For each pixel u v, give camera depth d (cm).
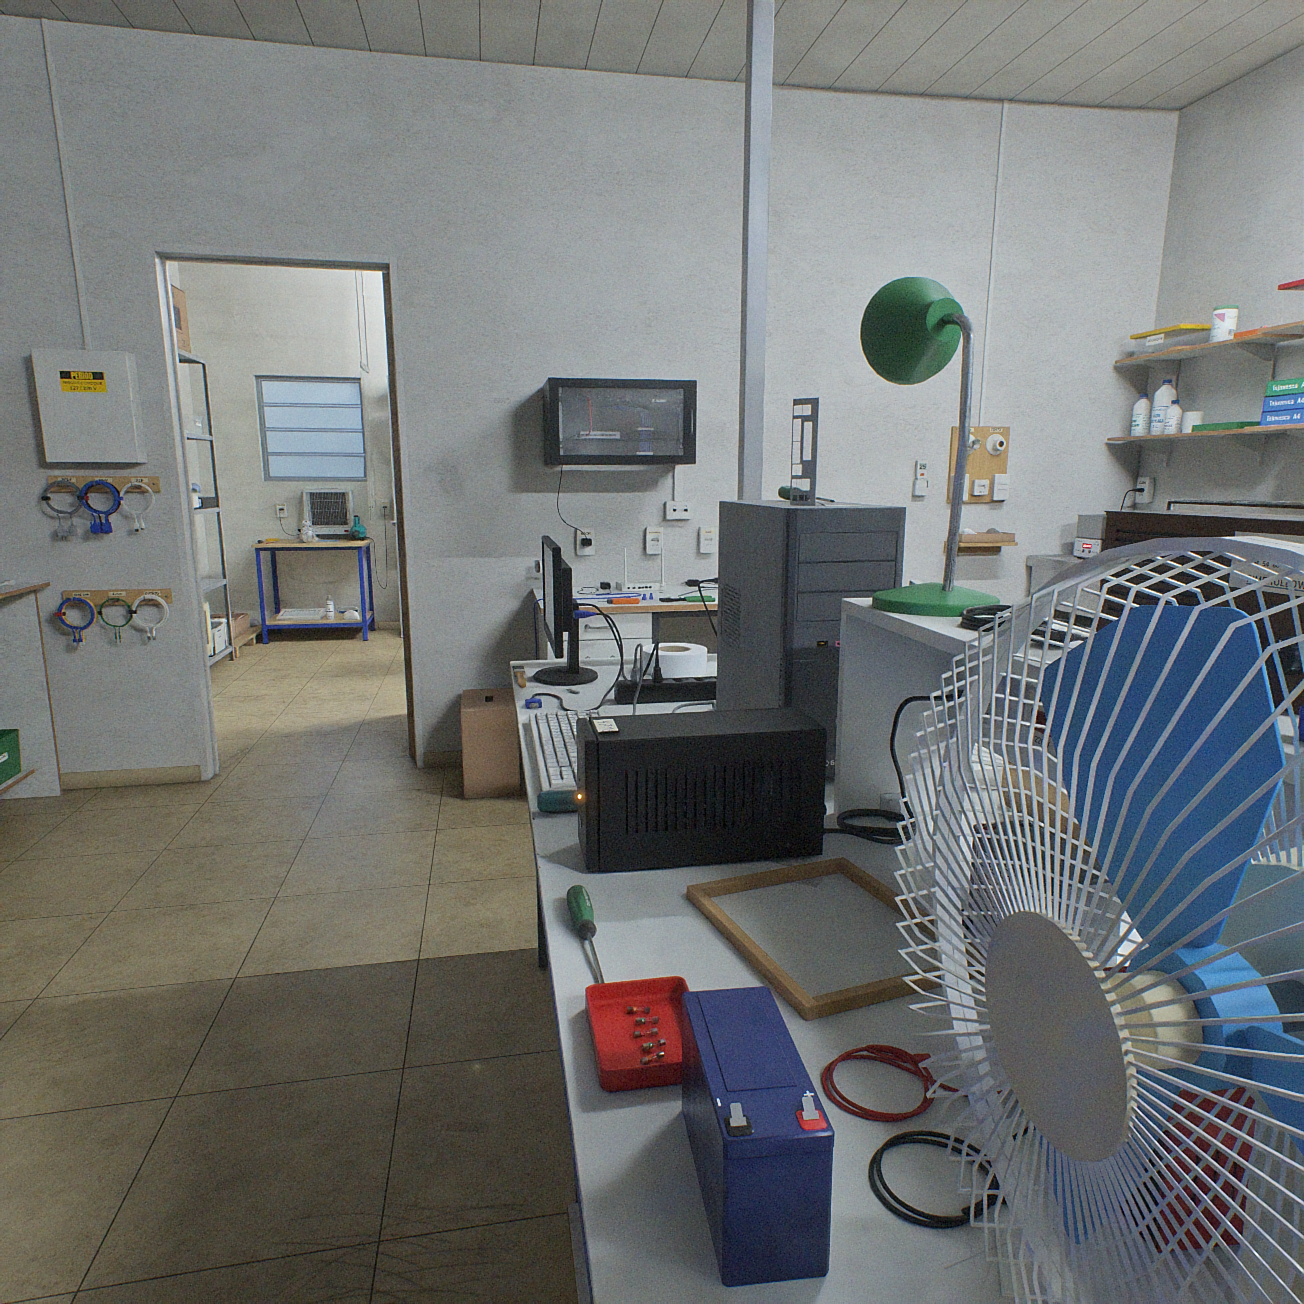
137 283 342.8
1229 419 378.9
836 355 395.0
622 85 359.9
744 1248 52.6
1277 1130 31.7
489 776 357.7
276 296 689.1
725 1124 52.4
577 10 311.5
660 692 185.8
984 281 400.7
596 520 389.5
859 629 119.6
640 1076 69.1
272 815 341.6
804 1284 53.2
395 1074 194.8
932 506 415.9
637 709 180.9
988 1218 57.9
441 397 369.1
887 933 92.9
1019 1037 30.2
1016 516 424.3
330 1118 181.9
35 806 352.6
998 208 394.8
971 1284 53.3
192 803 354.5
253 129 340.3
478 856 304.3
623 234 370.1
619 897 100.7
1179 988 28.8
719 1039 60.1
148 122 334.1
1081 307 410.9
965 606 104.5
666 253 374.4
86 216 336.1
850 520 129.4
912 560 419.1
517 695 192.4
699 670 211.2
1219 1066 27.7
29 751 359.1
